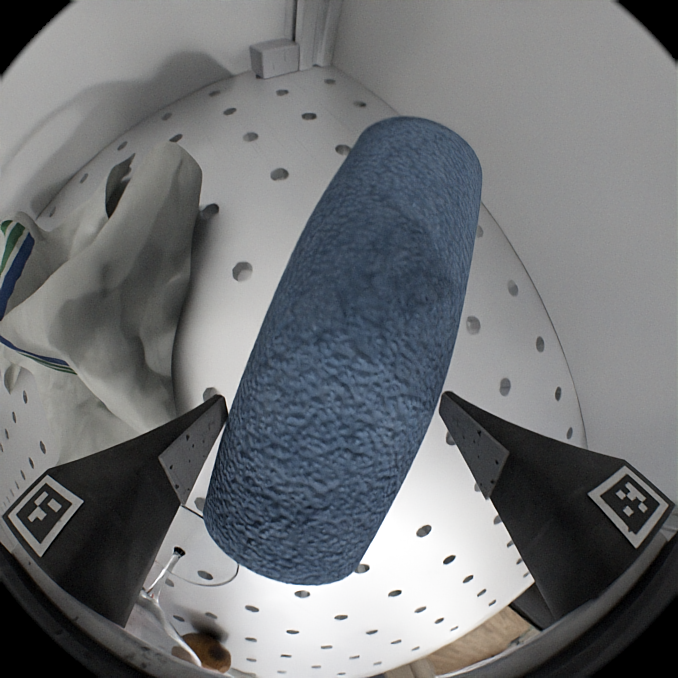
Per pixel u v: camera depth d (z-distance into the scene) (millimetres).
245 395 78
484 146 129
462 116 125
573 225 106
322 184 148
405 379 72
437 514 133
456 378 146
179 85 127
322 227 85
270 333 81
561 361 163
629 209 63
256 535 60
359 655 101
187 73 119
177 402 121
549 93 62
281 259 139
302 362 71
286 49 130
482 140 127
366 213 79
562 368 162
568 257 123
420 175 82
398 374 71
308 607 110
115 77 68
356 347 70
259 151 146
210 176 139
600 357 126
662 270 56
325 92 163
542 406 155
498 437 56
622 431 113
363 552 73
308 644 99
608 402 127
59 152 81
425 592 123
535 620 234
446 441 150
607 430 132
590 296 118
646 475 80
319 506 63
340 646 102
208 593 99
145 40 54
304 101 158
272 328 81
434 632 115
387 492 73
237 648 85
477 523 136
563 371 162
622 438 114
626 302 90
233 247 136
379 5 77
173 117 140
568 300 139
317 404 68
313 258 81
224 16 75
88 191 121
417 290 75
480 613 123
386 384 70
